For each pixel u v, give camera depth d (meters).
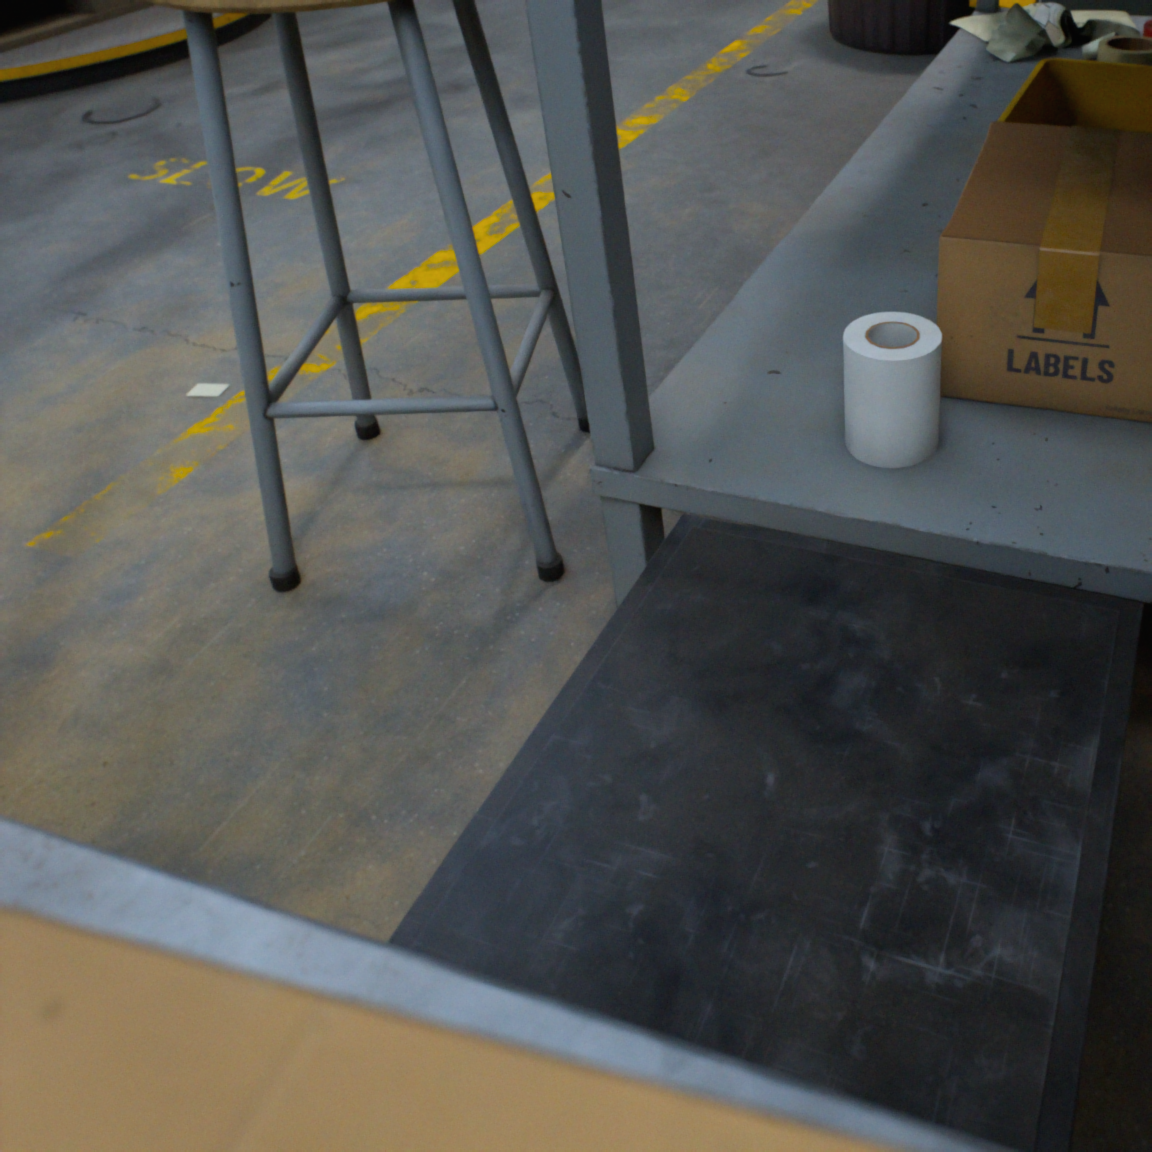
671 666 0.748
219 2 0.901
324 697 1.081
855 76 2.704
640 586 0.817
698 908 0.602
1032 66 1.912
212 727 1.053
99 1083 0.092
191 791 0.992
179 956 0.102
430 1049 0.094
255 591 1.209
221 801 0.983
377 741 1.035
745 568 0.829
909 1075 0.528
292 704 1.075
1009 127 1.195
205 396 1.541
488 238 1.958
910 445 0.949
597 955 0.580
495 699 1.076
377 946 0.213
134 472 1.395
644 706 0.720
